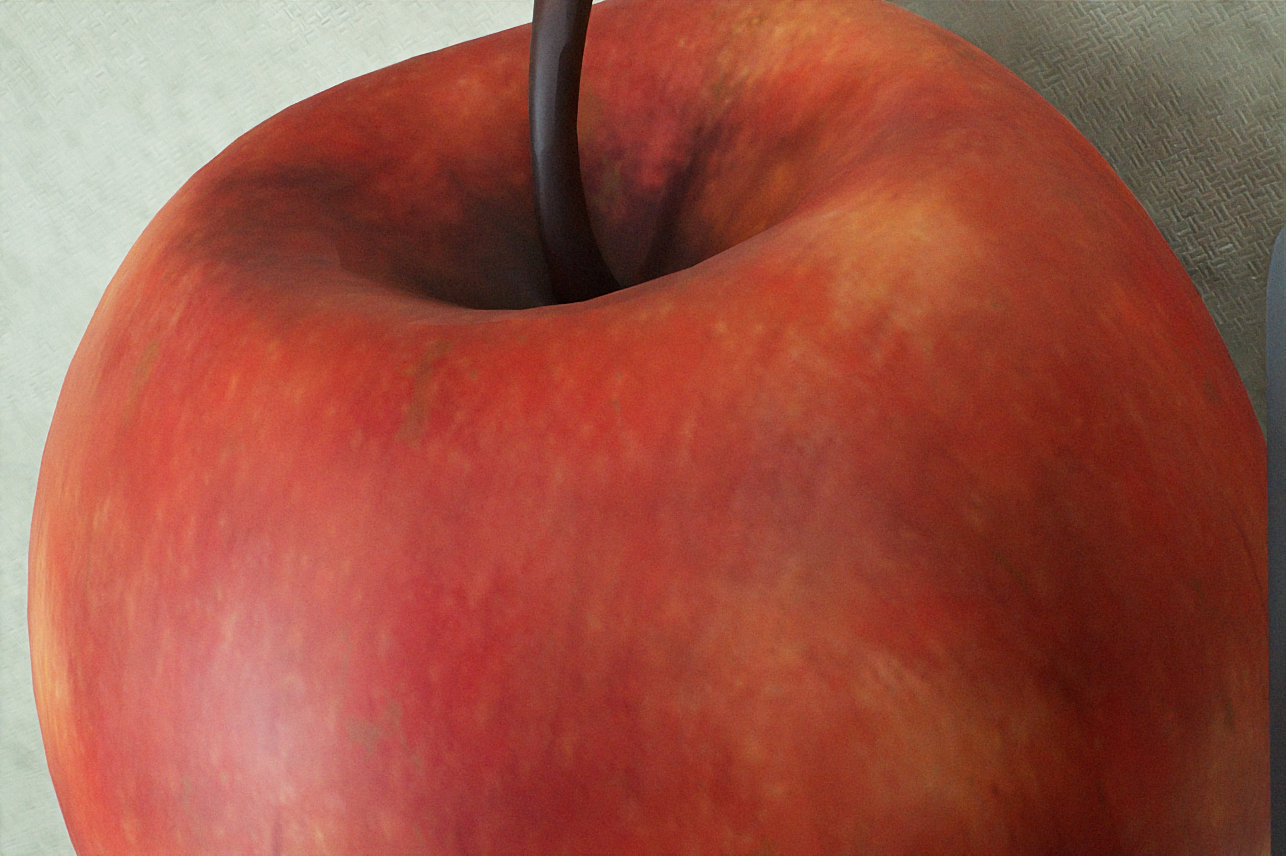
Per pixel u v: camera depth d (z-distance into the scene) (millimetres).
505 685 131
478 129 161
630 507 130
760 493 129
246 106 219
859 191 140
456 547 131
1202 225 179
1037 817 133
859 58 155
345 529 133
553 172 148
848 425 130
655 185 160
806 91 155
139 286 151
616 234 160
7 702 285
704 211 156
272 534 135
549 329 134
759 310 132
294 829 136
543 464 131
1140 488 136
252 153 157
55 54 228
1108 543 134
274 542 135
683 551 129
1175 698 136
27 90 232
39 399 254
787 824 130
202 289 145
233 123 221
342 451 134
